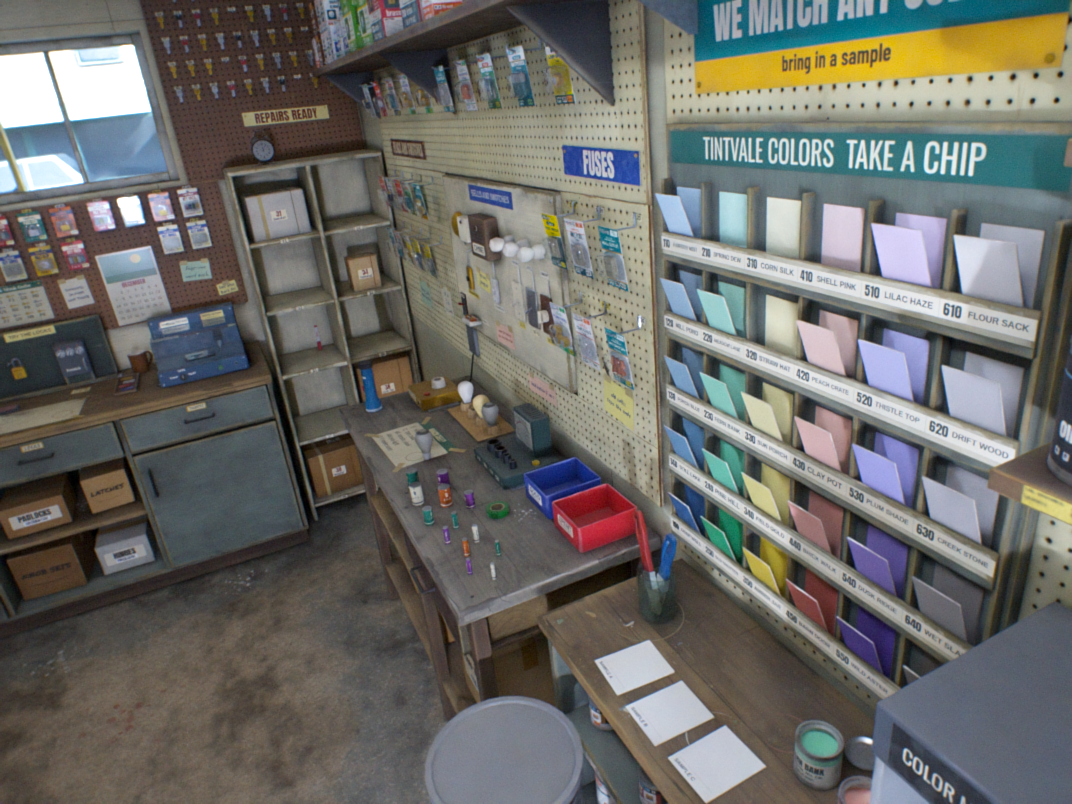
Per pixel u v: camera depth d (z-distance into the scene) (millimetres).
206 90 3278
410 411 2711
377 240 3820
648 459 1747
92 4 3017
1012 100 789
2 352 3205
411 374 3812
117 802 2289
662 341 1587
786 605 1308
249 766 2374
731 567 1443
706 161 1240
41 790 2357
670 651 1446
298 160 3345
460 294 2728
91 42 3151
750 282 1179
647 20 1350
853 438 1067
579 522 1901
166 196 3324
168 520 3222
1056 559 871
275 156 3488
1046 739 692
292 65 3397
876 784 794
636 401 1729
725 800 1135
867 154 942
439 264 2945
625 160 1505
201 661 2868
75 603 3218
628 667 1415
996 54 787
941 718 728
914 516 990
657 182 1453
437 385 2759
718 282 1295
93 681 2819
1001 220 804
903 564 1061
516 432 2268
